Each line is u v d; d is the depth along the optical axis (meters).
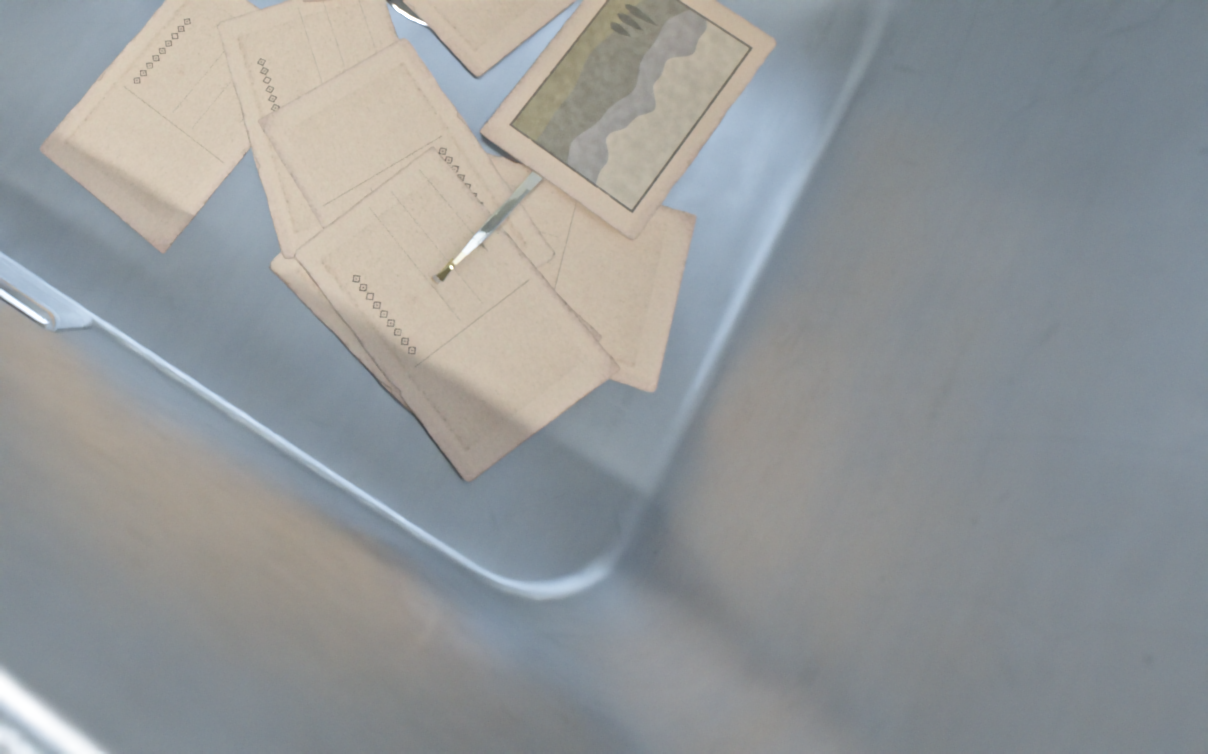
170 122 0.376
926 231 0.257
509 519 0.325
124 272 0.362
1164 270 0.177
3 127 0.383
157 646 0.120
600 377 0.328
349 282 0.350
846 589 0.209
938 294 0.237
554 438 0.330
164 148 0.373
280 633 0.153
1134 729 0.136
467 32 0.371
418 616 0.220
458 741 0.153
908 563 0.197
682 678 0.239
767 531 0.249
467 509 0.327
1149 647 0.141
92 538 0.144
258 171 0.366
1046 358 0.193
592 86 0.359
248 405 0.344
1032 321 0.202
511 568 0.320
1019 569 0.171
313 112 0.369
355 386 0.342
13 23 0.395
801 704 0.201
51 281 0.364
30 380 0.217
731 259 0.340
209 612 0.143
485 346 0.337
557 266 0.345
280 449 0.336
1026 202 0.225
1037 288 0.206
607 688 0.244
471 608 0.268
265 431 0.340
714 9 0.365
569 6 0.372
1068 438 0.176
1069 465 0.173
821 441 0.249
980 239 0.234
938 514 0.197
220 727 0.109
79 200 0.372
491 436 0.329
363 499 0.330
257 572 0.178
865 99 0.336
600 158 0.350
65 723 0.092
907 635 0.186
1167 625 0.140
